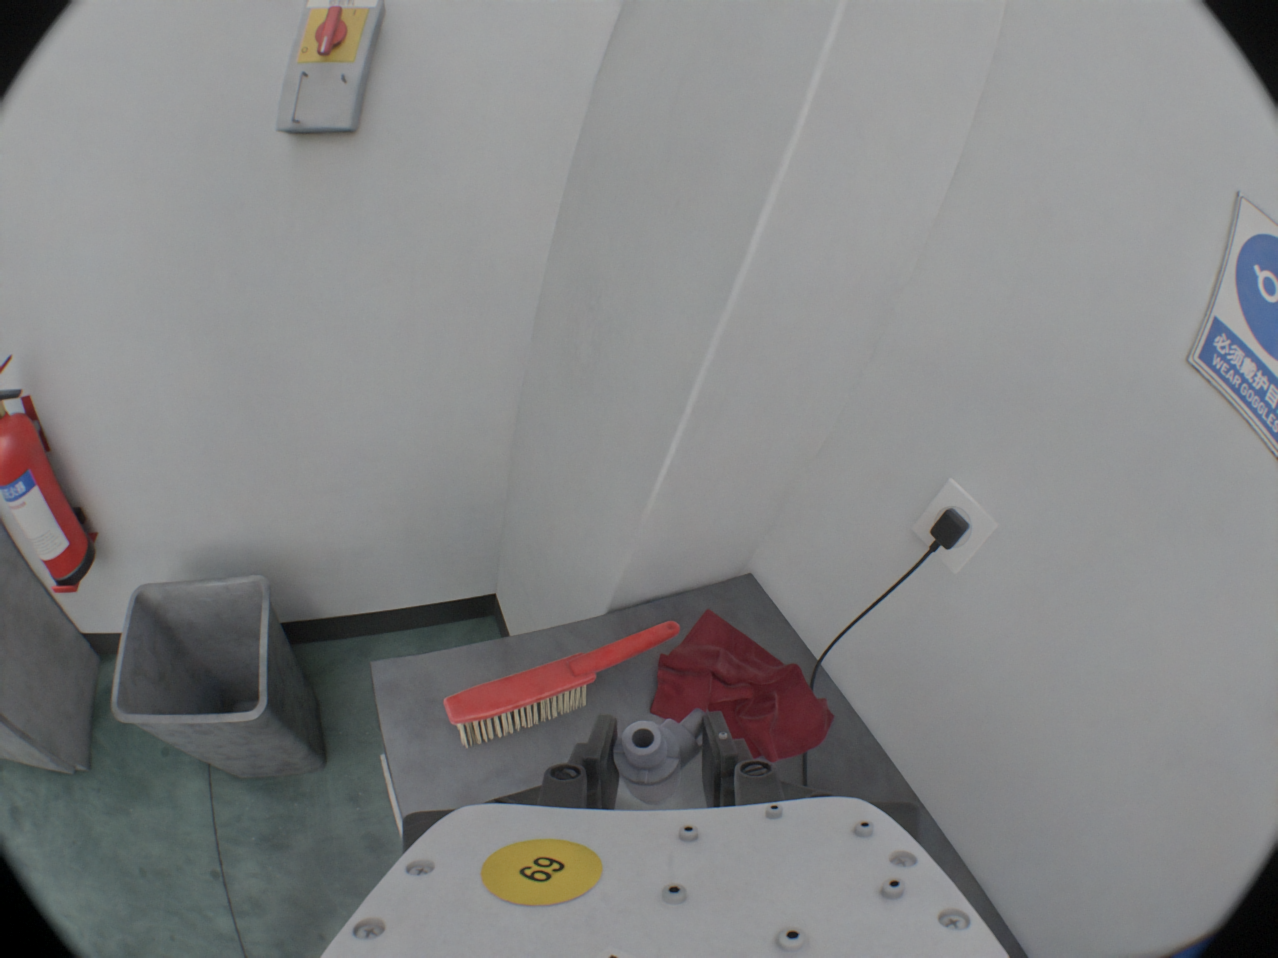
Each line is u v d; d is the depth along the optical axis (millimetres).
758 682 502
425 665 427
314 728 781
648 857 55
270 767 638
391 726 357
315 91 305
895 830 53
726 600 648
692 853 56
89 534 437
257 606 677
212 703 658
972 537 398
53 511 291
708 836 62
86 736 350
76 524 366
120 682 336
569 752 402
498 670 454
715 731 126
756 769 102
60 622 394
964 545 407
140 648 435
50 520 282
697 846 58
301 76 264
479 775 351
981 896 276
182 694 539
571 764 108
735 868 50
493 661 461
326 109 331
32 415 240
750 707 496
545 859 54
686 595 634
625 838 62
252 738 515
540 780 367
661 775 119
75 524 362
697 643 562
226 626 653
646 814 73
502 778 357
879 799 415
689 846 59
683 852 57
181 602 557
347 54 290
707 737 128
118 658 359
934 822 385
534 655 485
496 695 375
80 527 382
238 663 719
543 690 395
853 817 61
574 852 57
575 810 75
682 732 139
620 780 390
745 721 464
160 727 366
